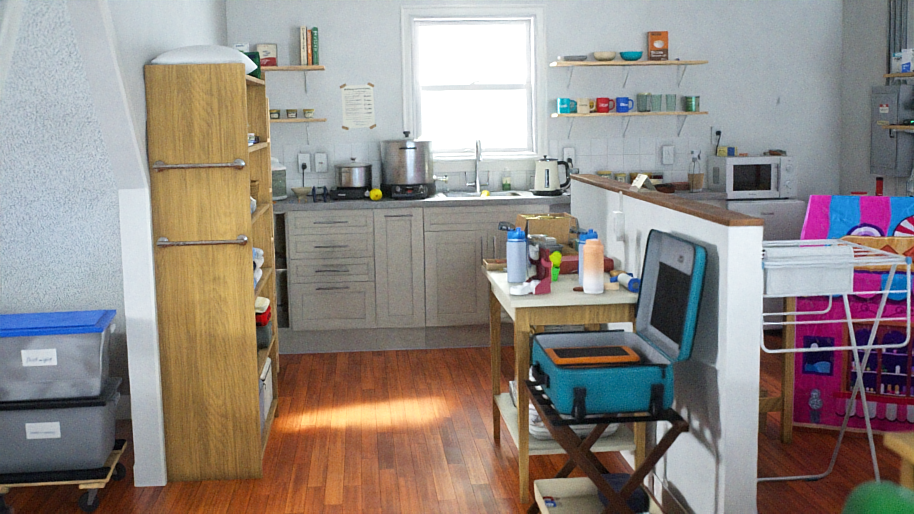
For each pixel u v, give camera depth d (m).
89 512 3.918
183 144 4.087
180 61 4.103
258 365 4.468
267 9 6.757
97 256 4.336
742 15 7.021
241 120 4.094
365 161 6.920
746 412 3.189
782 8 7.038
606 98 6.807
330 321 6.451
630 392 3.235
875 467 3.688
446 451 4.579
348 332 6.534
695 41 7.015
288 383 5.794
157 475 4.195
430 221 6.436
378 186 6.947
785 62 7.084
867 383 4.595
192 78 4.059
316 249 6.399
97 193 4.055
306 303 6.433
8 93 3.642
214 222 4.133
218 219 4.133
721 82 7.064
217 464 4.251
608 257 4.666
